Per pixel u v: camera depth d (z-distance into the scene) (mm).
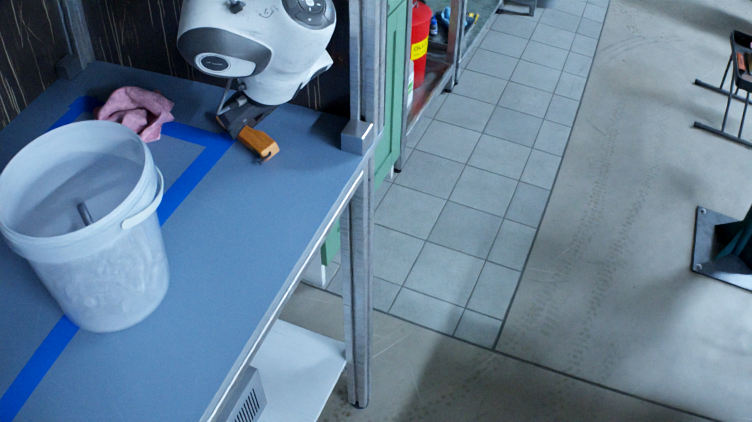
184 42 686
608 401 1658
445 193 2219
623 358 1756
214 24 671
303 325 1833
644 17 3234
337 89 1007
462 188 2238
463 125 2484
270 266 824
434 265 1997
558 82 2719
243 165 957
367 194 1086
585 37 3018
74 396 675
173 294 787
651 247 2058
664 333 1813
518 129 2476
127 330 746
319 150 983
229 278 808
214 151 979
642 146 2432
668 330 1820
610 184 2270
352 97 954
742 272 1965
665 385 1685
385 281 1950
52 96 1093
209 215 884
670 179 2300
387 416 1636
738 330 1809
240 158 968
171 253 834
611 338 1806
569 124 2511
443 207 2174
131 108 1011
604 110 2589
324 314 1861
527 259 2020
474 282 1952
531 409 1649
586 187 2256
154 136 998
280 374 1457
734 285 1932
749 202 2224
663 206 2197
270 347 1508
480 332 1825
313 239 865
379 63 923
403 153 2233
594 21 3148
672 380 1696
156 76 1128
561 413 1637
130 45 1111
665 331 1818
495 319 1857
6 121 1031
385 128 1983
